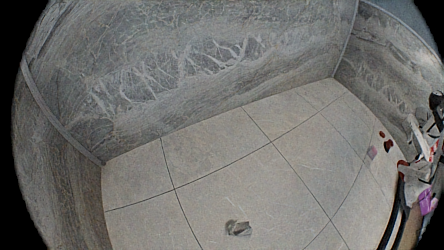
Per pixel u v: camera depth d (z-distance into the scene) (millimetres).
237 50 377
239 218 304
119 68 222
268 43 407
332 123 555
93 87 197
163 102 377
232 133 500
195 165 409
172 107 410
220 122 534
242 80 488
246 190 361
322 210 296
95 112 239
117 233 202
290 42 447
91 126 250
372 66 528
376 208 225
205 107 493
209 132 499
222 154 440
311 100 671
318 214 289
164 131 463
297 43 467
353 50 634
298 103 641
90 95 201
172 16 210
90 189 225
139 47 221
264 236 265
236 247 245
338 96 745
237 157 434
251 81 516
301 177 382
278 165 415
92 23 94
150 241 223
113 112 285
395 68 315
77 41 90
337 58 780
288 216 300
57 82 91
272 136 495
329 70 851
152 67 280
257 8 282
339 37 573
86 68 153
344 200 301
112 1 93
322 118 575
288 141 481
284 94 686
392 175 296
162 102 374
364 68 612
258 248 241
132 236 216
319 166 405
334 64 827
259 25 335
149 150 432
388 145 391
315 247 214
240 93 537
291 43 453
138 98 314
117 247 165
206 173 393
